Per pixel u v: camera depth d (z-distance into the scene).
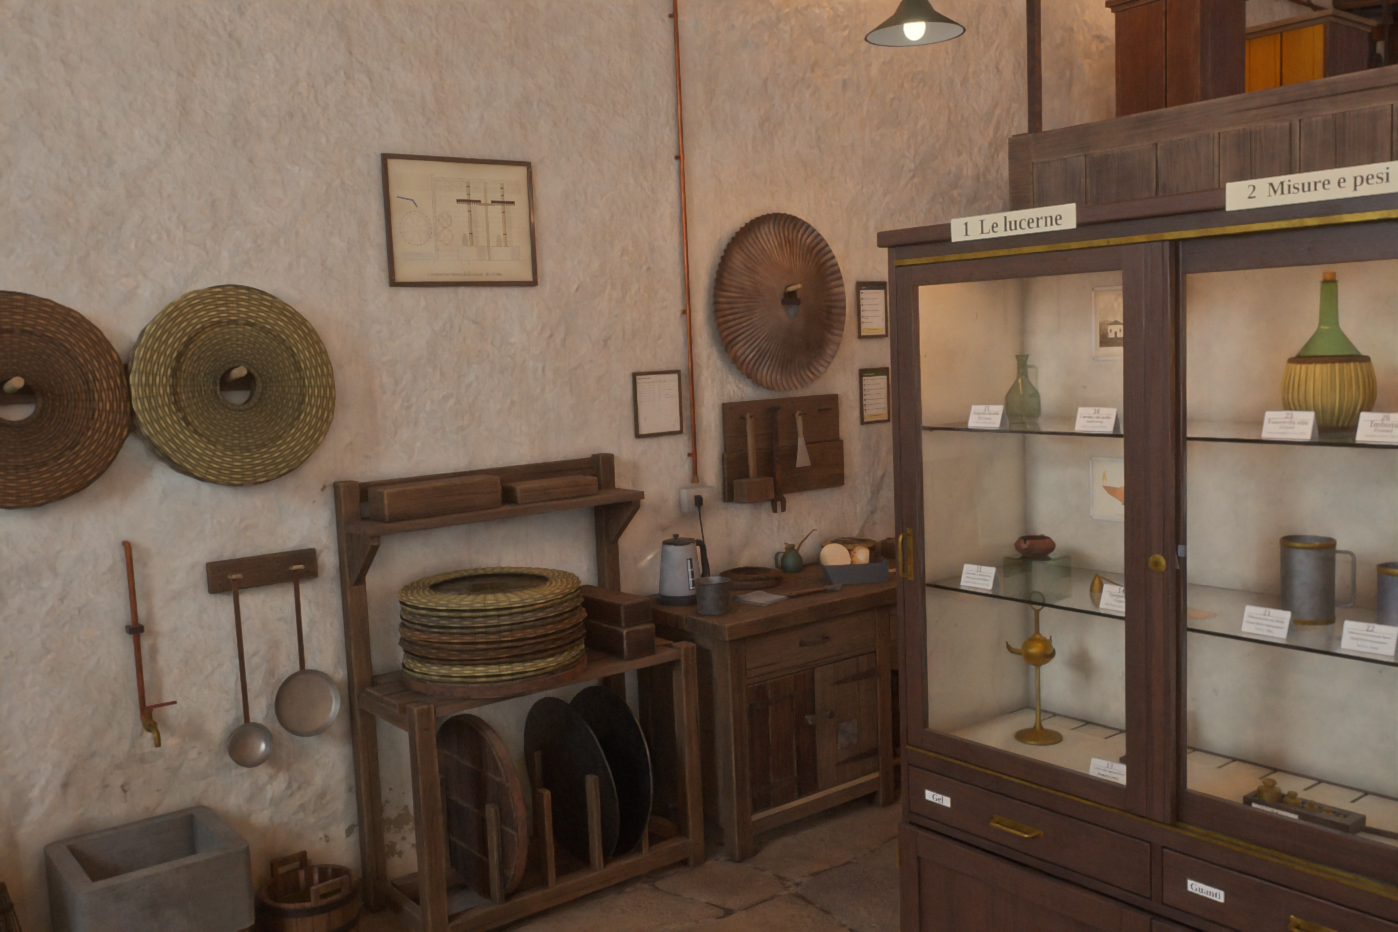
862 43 5.092
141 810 3.531
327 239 3.768
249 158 3.612
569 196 4.280
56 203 3.312
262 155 3.634
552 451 4.296
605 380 4.414
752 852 4.203
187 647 3.584
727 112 4.683
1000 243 2.501
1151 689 2.328
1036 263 2.437
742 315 4.732
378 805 3.891
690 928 3.715
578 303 4.328
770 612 4.194
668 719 4.426
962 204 5.526
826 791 4.408
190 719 3.600
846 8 5.027
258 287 3.650
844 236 5.094
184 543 3.562
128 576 3.438
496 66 4.082
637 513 4.532
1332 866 2.139
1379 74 2.342
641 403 4.506
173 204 3.492
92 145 3.357
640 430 4.510
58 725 3.386
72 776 3.415
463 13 3.999
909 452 2.749
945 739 2.748
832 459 5.086
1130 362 2.296
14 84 3.235
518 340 4.191
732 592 4.553
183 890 3.201
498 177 4.099
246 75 3.594
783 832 4.406
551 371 4.277
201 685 3.614
